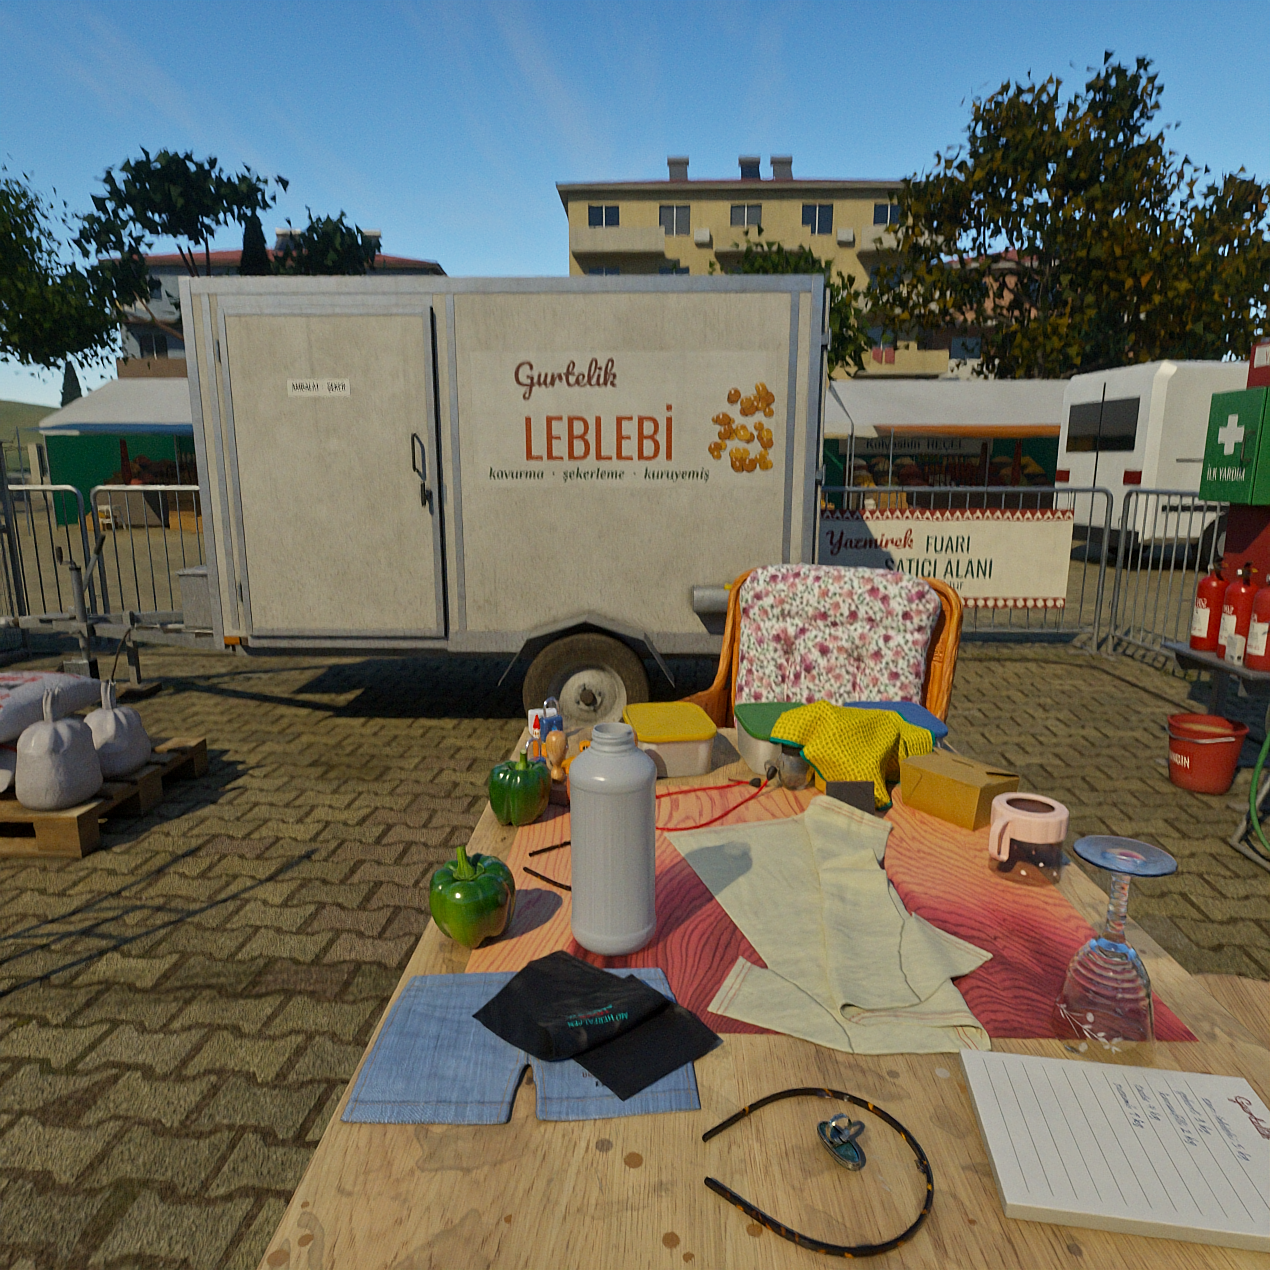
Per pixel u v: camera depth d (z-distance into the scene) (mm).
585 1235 537
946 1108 643
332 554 3651
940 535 5659
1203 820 3052
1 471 5343
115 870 2675
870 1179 579
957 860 1044
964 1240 534
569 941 866
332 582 3675
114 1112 1676
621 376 3498
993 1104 631
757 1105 640
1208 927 2347
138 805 3066
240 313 3460
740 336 3456
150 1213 1451
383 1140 612
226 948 2243
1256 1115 620
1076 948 854
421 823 3023
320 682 4974
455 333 3481
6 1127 1639
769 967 819
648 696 3599
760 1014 747
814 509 3608
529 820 1135
